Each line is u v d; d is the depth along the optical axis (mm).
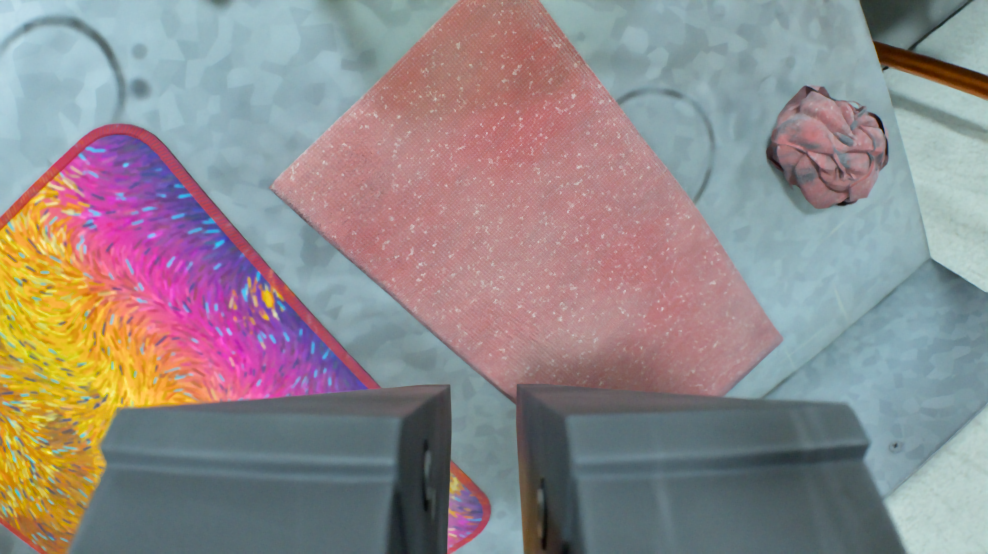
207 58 270
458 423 378
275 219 306
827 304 425
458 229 330
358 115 295
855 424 58
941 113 540
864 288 431
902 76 604
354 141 299
